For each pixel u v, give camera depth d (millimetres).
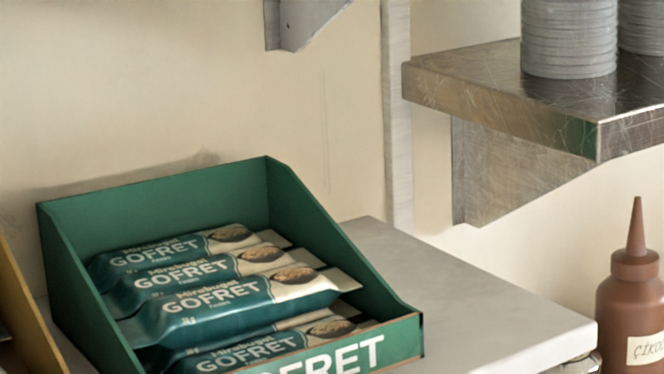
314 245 721
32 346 585
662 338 904
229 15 781
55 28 703
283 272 659
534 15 809
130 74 740
